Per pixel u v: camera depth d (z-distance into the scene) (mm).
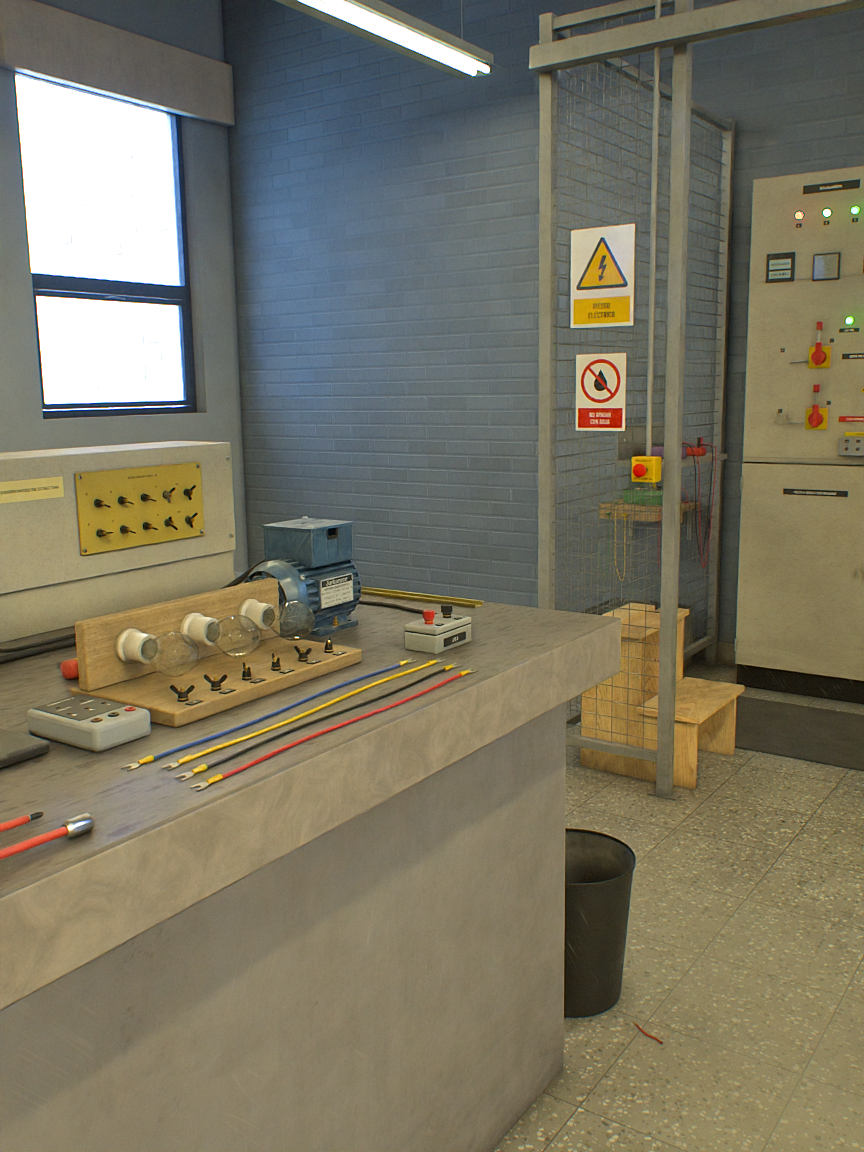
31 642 1699
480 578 5373
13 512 1689
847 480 3956
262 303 5923
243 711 1316
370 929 1395
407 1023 1490
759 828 2972
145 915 974
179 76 5486
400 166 5264
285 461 6009
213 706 1301
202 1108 1160
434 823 1502
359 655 1536
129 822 984
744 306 4408
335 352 5681
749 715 3966
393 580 5697
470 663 1526
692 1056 1973
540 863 1791
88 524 1805
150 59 5325
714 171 4392
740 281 4401
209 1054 1162
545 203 3122
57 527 1759
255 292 5940
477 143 5000
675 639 3131
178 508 1968
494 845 1653
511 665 1513
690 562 4718
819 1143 1743
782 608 4171
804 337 3979
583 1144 1749
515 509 5193
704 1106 1836
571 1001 2089
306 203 5636
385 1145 1471
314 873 1287
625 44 2852
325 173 5534
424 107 5133
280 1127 1275
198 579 2039
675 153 2880
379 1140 1457
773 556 4160
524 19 4768
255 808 1085
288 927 1255
